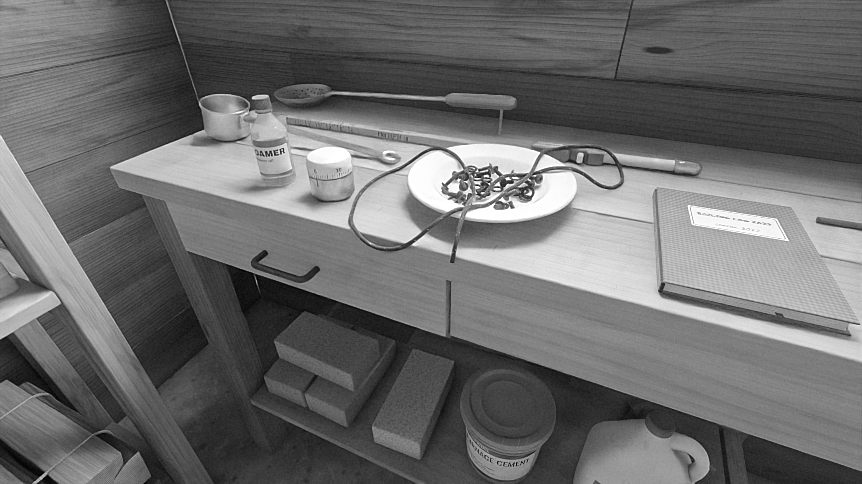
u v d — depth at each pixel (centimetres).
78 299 64.9
